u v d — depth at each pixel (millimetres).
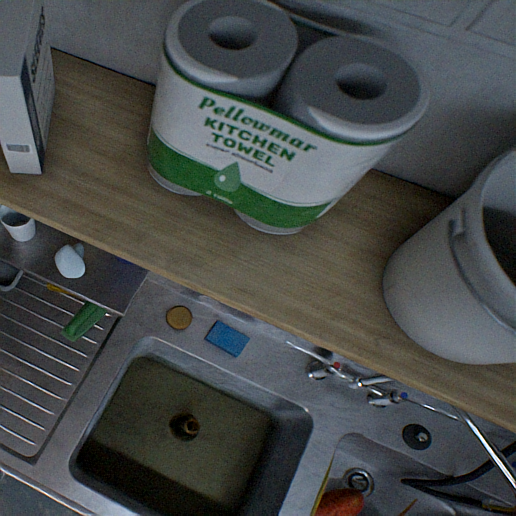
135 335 1377
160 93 503
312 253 608
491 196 530
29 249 1043
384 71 429
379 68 430
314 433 1278
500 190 519
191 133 509
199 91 449
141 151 664
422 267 503
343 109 415
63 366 1354
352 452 1491
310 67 431
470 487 1246
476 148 555
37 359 1361
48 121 667
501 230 579
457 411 951
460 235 443
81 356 1363
